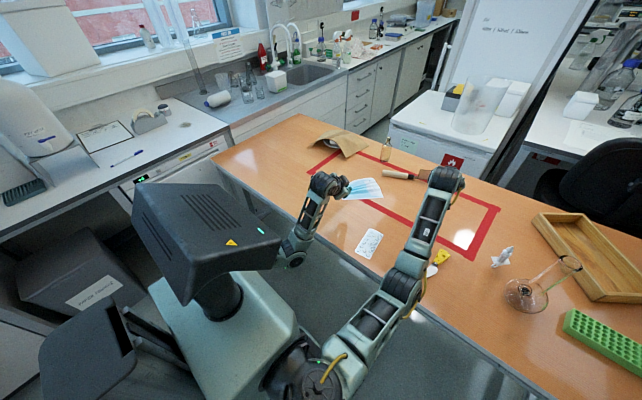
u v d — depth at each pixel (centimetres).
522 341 62.0
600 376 56.2
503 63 142.0
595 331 61.1
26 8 114.0
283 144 136.9
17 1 111.2
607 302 67.2
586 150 102.0
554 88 149.4
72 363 29.3
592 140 106.9
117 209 178.1
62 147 98.4
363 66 216.6
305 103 177.8
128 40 174.0
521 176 182.4
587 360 58.5
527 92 142.3
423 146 142.0
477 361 124.9
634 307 66.5
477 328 64.7
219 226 30.9
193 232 27.8
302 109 178.3
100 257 123.7
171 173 127.4
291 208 100.3
